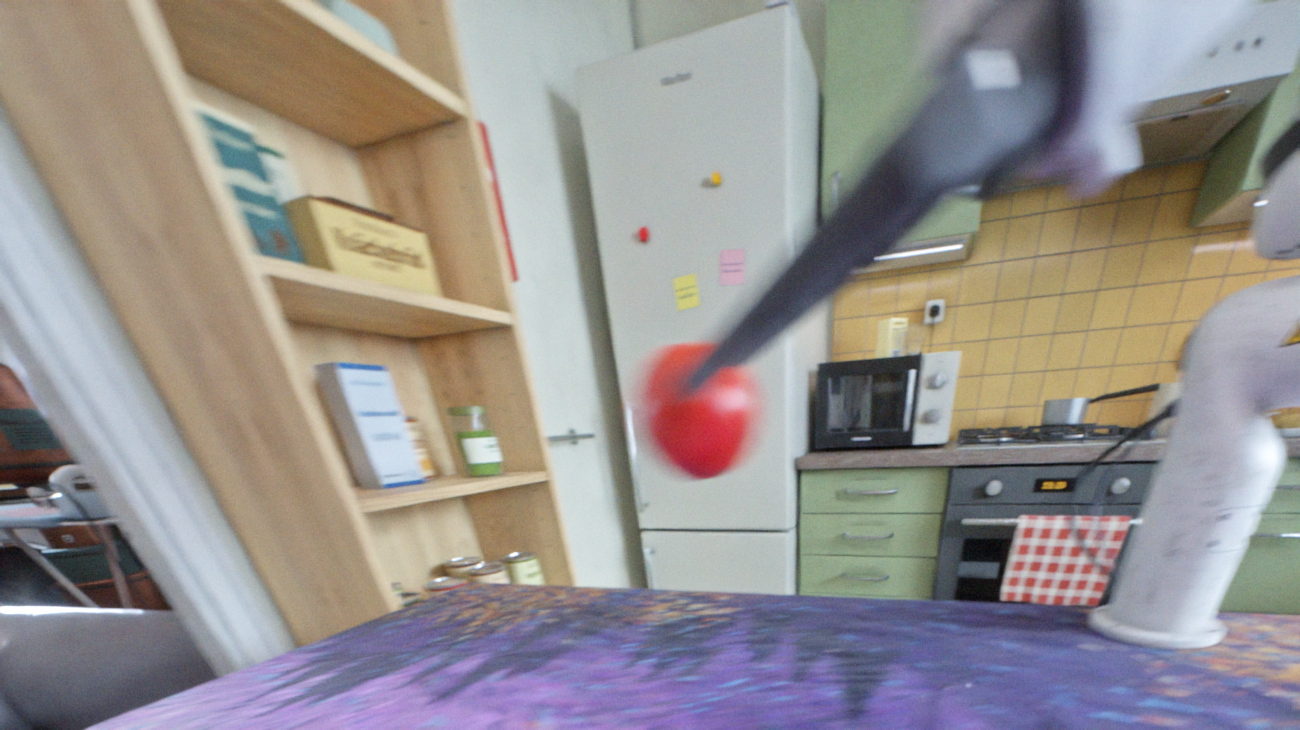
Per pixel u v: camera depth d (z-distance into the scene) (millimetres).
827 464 1671
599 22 1565
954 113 168
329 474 742
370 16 844
